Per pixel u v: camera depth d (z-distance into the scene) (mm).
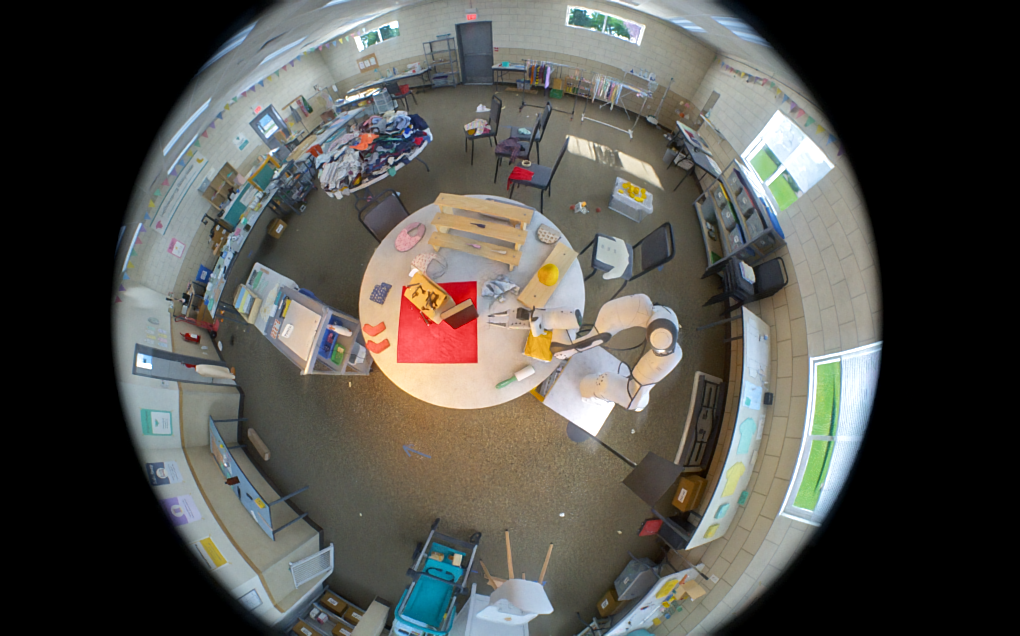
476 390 1085
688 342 1811
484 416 1720
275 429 1613
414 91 3819
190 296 1436
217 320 2099
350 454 1599
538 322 756
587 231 2191
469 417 1720
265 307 1268
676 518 1161
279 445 1555
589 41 1847
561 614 837
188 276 1622
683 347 1800
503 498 1496
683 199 2415
